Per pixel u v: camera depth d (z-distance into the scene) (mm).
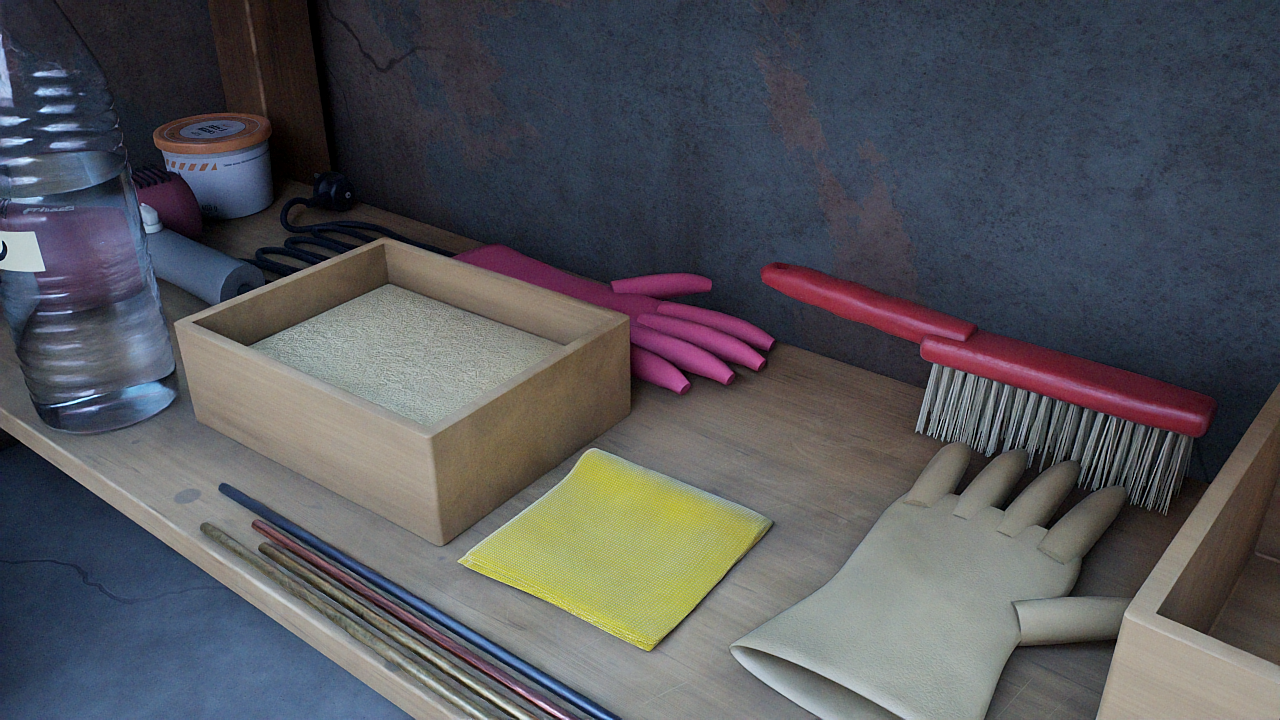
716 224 909
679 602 536
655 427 685
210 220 1002
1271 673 334
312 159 1153
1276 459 508
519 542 576
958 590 516
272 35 1074
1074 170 708
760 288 906
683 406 707
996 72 715
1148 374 728
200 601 903
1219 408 707
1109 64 670
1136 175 685
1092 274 726
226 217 1001
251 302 695
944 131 753
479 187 1078
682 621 530
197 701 806
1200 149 656
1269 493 532
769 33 809
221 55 1102
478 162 1065
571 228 1019
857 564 539
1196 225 674
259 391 630
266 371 617
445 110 1066
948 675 468
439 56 1042
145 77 1109
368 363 677
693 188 910
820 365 755
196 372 668
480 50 1004
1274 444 481
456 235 967
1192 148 659
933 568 530
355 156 1185
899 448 663
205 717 792
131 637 866
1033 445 665
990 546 547
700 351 727
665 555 568
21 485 1050
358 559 572
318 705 802
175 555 956
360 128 1161
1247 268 665
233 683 822
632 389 727
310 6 1135
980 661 479
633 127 925
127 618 885
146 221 841
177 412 704
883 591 515
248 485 632
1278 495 543
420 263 757
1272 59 615
